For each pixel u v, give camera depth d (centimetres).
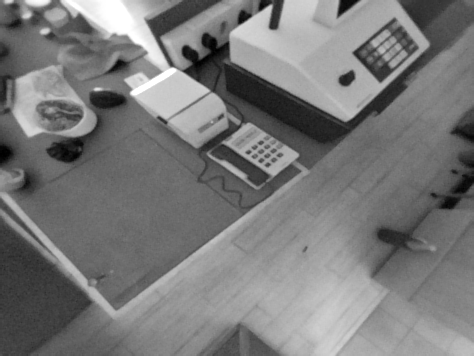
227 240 120.7
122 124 44.0
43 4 40.6
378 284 114.3
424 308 82.8
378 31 31.0
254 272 115.7
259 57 30.2
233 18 42.4
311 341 106.3
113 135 43.2
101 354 104.2
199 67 48.5
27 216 38.2
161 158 41.7
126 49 49.4
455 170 130.9
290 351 105.0
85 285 34.9
